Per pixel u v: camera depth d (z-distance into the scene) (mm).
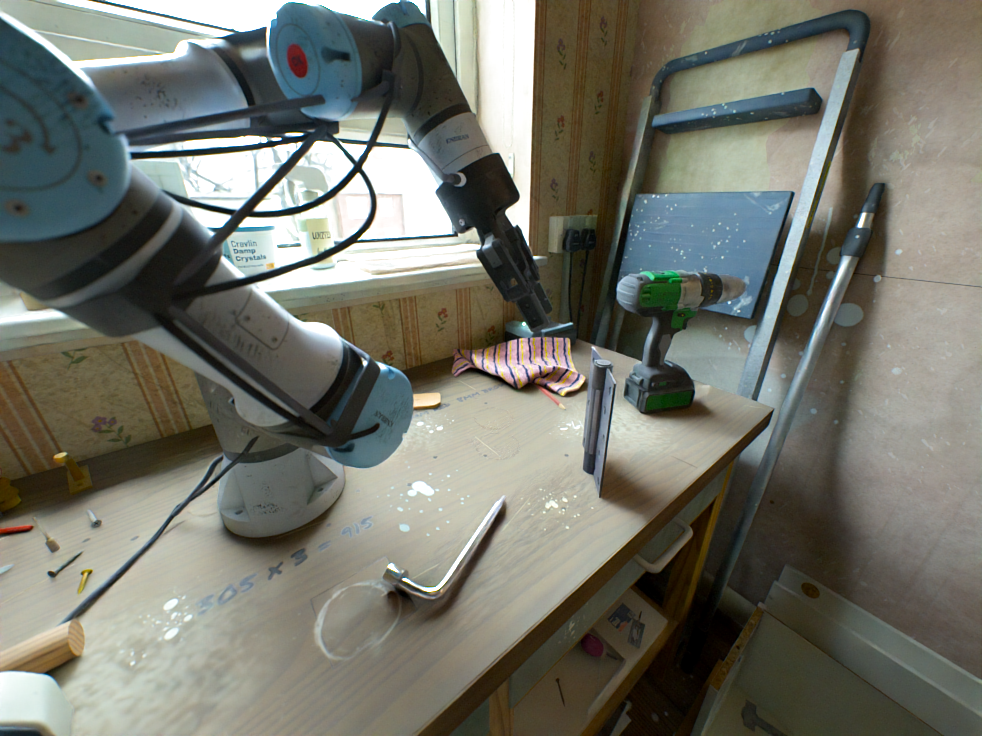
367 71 255
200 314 198
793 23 682
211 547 375
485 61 854
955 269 604
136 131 214
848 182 676
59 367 466
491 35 821
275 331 238
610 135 950
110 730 245
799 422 828
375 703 258
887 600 781
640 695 908
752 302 746
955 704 703
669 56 854
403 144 845
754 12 720
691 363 990
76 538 384
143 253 168
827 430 791
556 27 759
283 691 264
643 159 913
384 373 306
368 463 306
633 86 934
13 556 365
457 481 463
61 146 135
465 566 355
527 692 419
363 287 643
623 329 1133
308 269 725
